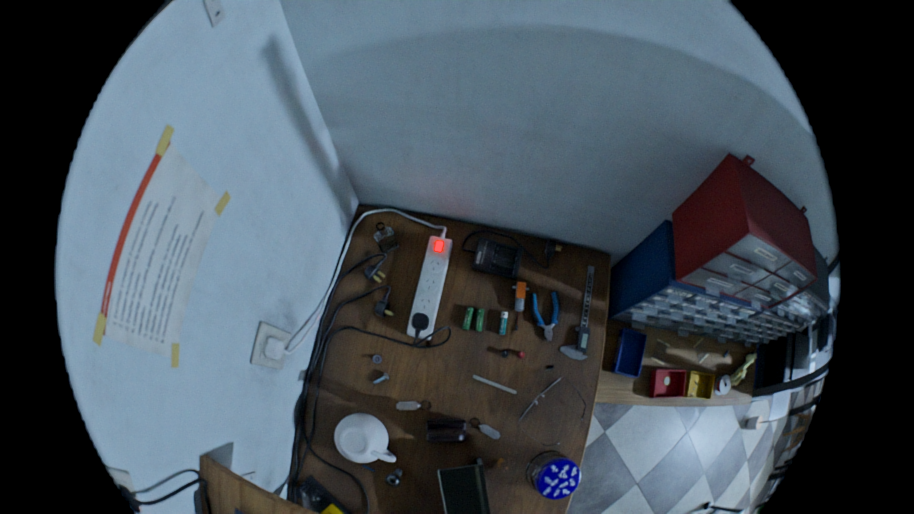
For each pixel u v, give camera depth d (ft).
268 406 1.815
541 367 2.390
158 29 0.378
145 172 0.683
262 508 1.011
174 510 0.716
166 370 0.917
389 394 2.341
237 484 1.040
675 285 1.848
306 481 2.088
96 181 0.436
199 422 1.117
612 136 1.506
